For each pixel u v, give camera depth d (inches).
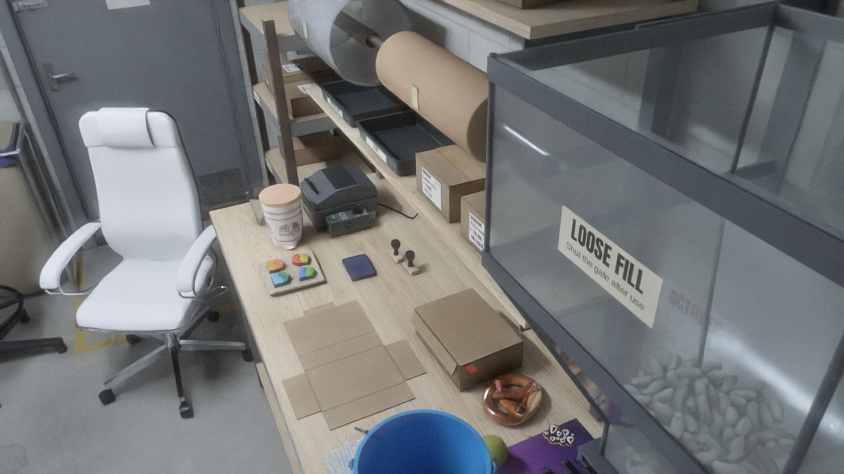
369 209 88.59
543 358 65.47
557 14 36.10
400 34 58.72
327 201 85.08
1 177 118.16
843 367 14.42
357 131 75.88
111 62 136.59
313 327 70.32
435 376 63.76
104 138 96.99
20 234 124.68
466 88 47.39
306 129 94.73
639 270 20.11
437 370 64.45
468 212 53.42
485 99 45.41
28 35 127.77
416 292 75.28
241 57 143.59
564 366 32.08
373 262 80.70
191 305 100.74
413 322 66.92
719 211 16.37
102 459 99.27
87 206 149.24
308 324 70.76
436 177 57.87
